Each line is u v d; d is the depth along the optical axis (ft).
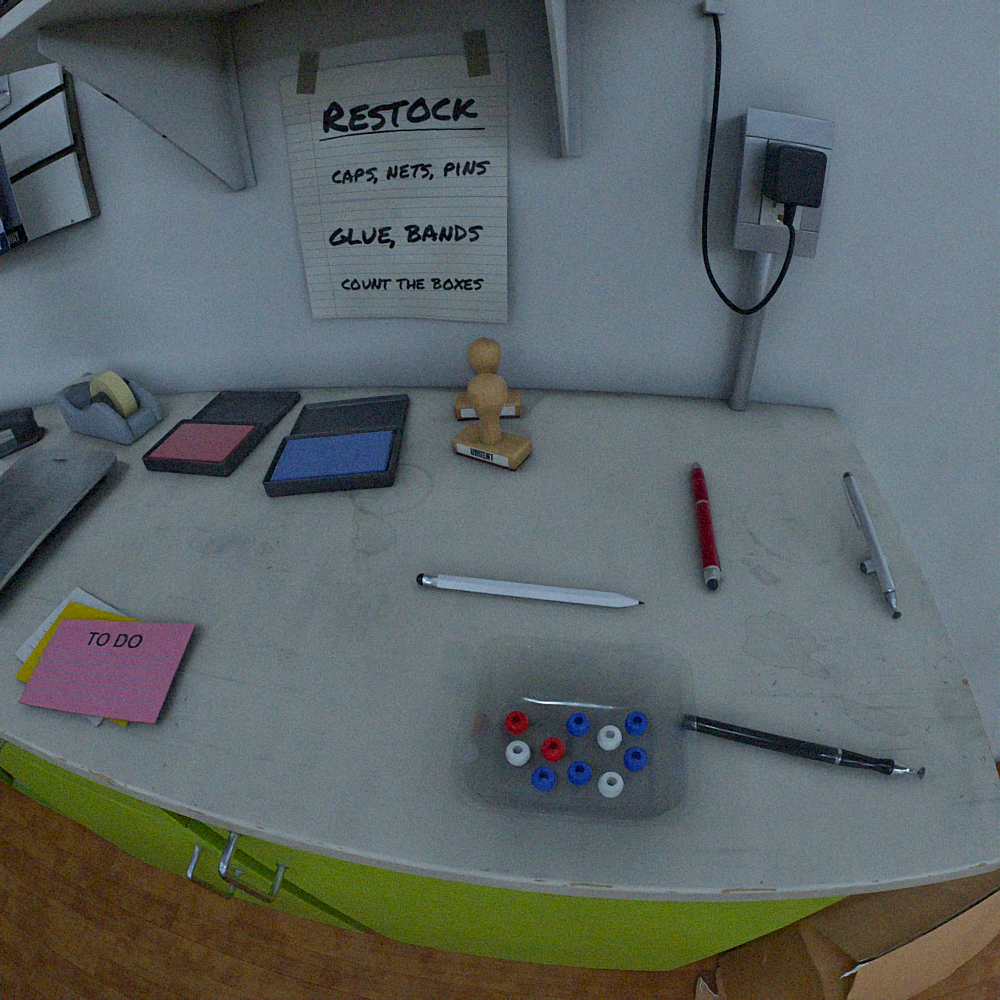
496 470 1.491
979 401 1.553
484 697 0.985
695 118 1.192
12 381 2.072
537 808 0.826
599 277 1.547
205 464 1.517
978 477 1.754
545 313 1.651
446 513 1.369
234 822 0.807
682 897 0.732
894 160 1.131
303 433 1.674
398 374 1.867
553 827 0.801
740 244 1.276
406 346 1.789
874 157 1.144
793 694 0.944
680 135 1.231
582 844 0.778
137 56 0.843
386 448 1.516
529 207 1.432
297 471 1.459
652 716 0.938
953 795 0.745
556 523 1.324
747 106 1.140
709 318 1.577
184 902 2.990
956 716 0.857
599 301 1.599
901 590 1.104
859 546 1.215
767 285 1.399
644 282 1.536
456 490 1.435
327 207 1.470
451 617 1.127
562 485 1.431
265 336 1.816
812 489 1.381
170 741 0.913
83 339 1.883
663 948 1.669
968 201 1.135
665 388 1.765
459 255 1.529
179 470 1.562
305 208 1.478
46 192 1.371
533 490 1.421
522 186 1.393
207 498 1.470
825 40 0.956
